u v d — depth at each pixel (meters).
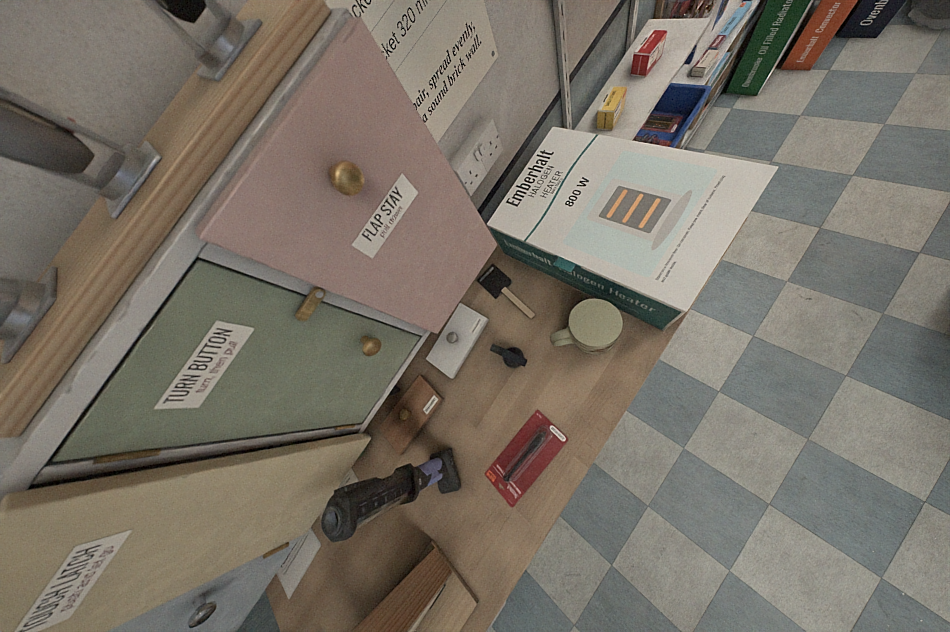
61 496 0.191
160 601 0.296
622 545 1.167
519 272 0.752
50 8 0.223
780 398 1.117
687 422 1.207
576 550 1.221
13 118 0.138
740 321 1.242
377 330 0.381
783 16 1.222
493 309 0.748
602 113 0.823
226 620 0.413
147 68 0.270
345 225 0.255
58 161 0.154
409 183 0.284
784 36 1.270
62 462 0.200
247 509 0.326
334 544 0.720
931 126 1.191
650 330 0.589
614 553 1.169
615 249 0.518
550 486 0.574
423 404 0.723
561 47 0.682
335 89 0.199
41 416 0.183
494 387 0.682
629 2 0.836
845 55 1.403
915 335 1.029
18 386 0.175
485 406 0.677
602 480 1.261
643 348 0.584
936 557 0.873
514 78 0.635
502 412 0.657
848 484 0.984
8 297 0.182
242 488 0.305
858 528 0.947
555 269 0.642
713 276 1.334
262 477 0.319
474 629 0.550
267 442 0.330
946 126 1.172
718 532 1.071
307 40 0.199
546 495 0.572
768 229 1.306
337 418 0.408
